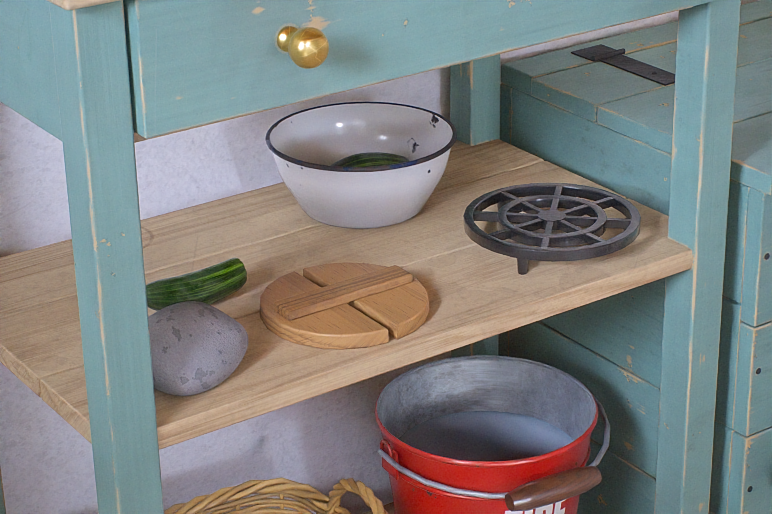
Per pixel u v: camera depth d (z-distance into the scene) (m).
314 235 1.579
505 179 1.686
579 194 1.601
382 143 1.680
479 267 1.512
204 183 1.671
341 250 1.549
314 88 1.245
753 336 1.596
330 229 1.590
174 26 1.166
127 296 1.224
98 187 1.183
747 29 1.885
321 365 1.360
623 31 1.905
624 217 1.601
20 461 1.656
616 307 1.744
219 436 1.779
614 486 1.819
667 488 1.646
